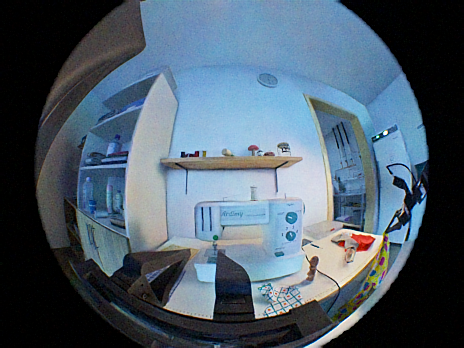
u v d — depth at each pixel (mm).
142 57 689
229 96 944
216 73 1024
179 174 798
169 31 499
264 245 384
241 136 861
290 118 908
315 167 820
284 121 898
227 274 51
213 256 342
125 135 708
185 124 881
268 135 866
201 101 931
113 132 615
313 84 1052
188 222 731
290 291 184
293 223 316
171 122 819
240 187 785
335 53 540
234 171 807
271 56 907
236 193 777
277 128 882
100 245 284
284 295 180
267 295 185
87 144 466
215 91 958
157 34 480
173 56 837
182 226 723
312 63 844
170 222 726
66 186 432
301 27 421
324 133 2589
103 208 623
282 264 283
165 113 709
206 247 414
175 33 547
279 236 323
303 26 399
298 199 353
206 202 388
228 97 941
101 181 652
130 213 384
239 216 363
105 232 309
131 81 963
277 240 321
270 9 312
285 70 1076
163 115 686
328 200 751
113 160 419
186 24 474
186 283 251
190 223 730
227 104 923
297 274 265
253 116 900
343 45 359
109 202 592
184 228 721
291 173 808
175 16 340
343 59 551
